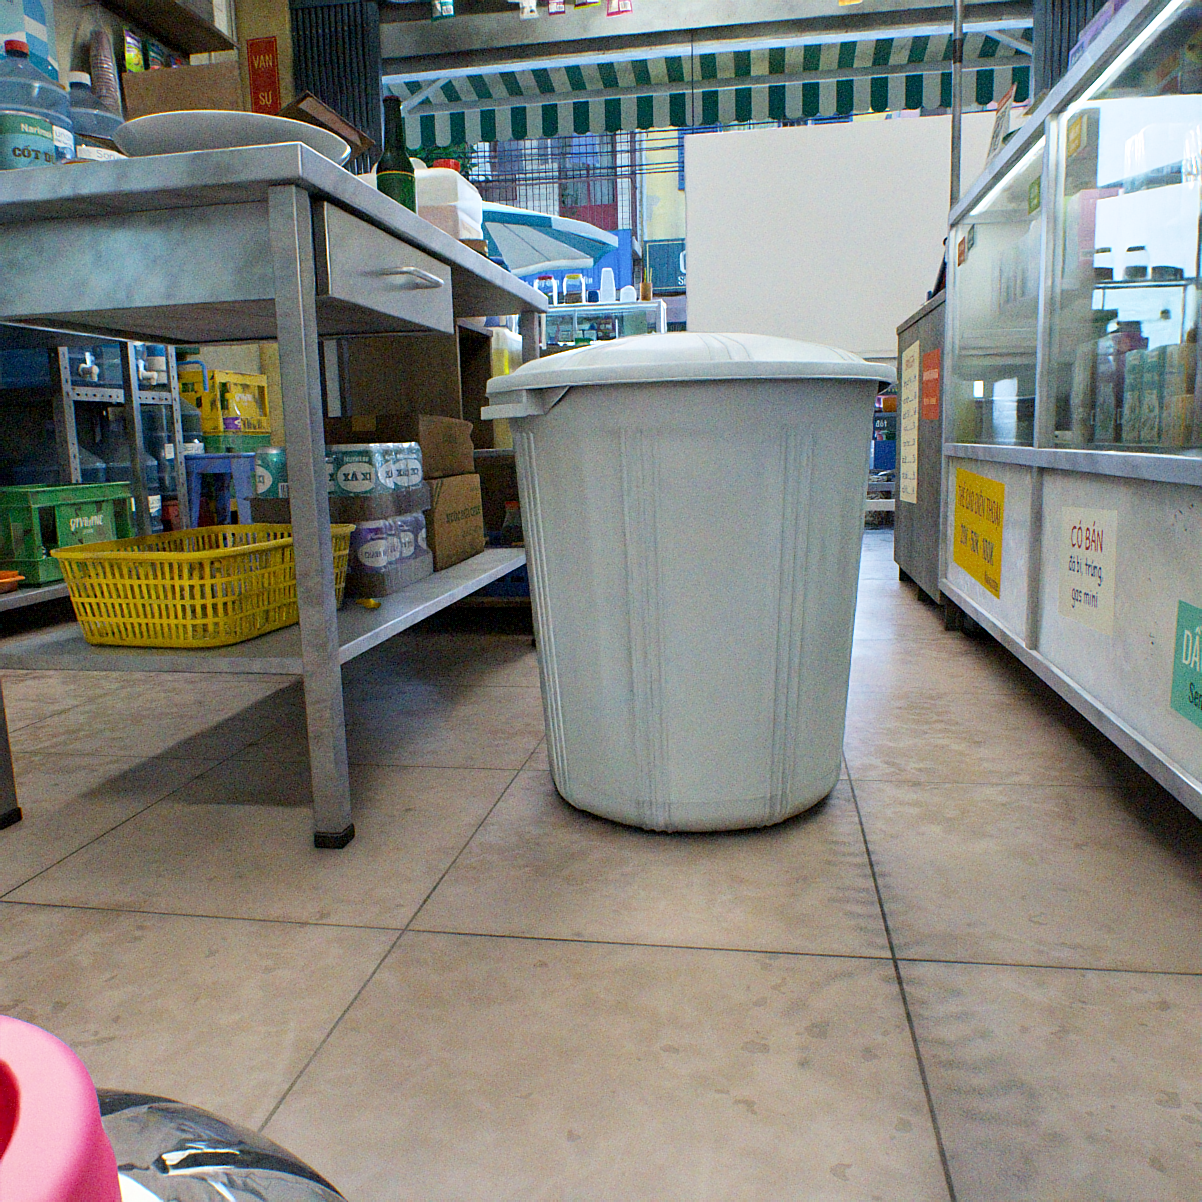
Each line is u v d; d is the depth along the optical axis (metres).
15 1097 0.203
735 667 1.049
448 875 1.027
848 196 3.173
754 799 1.092
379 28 4.404
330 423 1.776
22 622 2.639
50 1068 0.209
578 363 1.023
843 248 3.202
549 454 1.070
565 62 4.601
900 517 2.812
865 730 1.486
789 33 4.231
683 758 1.074
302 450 1.031
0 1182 0.175
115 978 0.838
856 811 1.170
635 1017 0.765
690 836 1.111
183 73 1.414
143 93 1.433
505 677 1.882
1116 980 0.794
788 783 1.105
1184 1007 0.752
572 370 0.991
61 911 0.964
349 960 0.861
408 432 1.745
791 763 1.099
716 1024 0.753
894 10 4.101
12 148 1.155
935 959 0.836
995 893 0.952
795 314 3.265
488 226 7.788
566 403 1.029
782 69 5.621
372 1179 0.601
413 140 6.100
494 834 1.132
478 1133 0.640
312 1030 0.758
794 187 3.199
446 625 2.432
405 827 1.159
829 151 3.161
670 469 1.000
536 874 1.025
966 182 3.100
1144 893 0.940
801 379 0.993
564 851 1.080
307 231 1.014
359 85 4.453
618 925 0.912
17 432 3.128
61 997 0.810
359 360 2.261
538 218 6.505
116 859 1.086
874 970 0.822
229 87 1.411
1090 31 1.191
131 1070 0.712
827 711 1.130
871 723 1.521
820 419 1.020
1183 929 0.870
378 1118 0.656
